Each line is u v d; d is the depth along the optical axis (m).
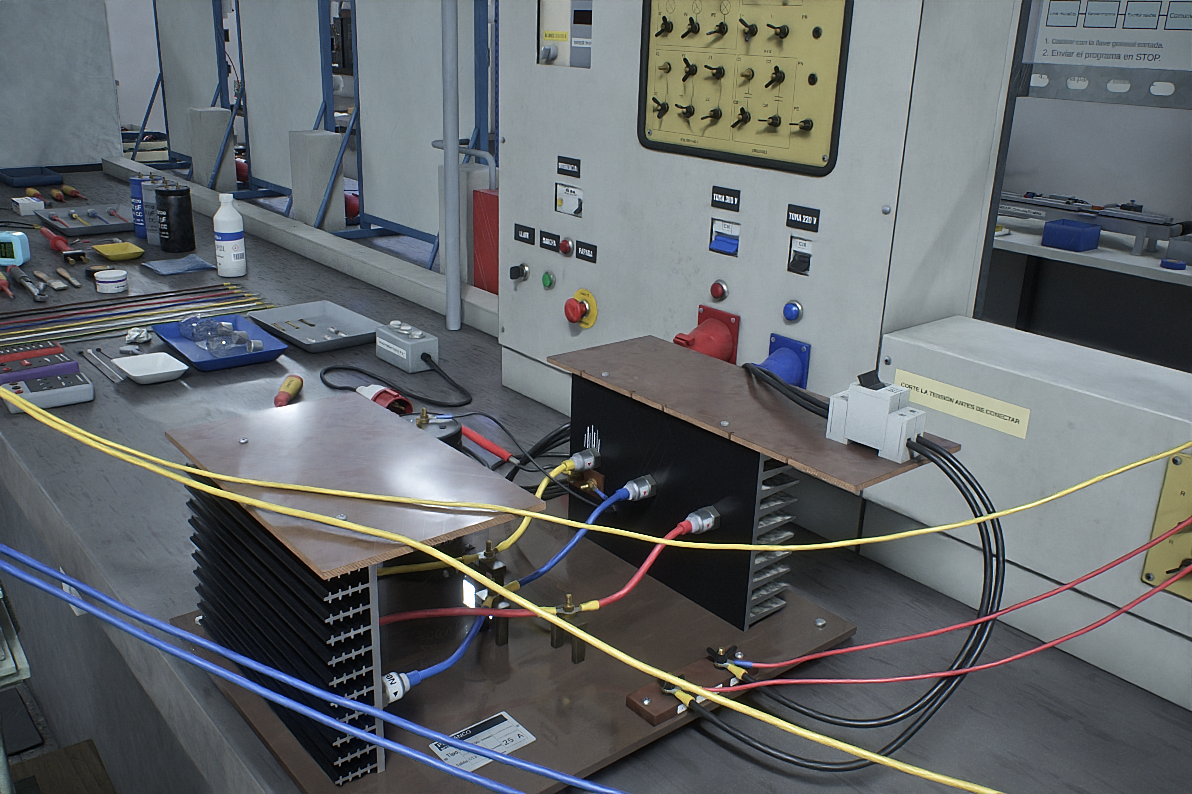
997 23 1.230
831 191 1.271
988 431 1.168
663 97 1.466
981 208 1.319
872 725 0.941
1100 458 1.075
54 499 1.428
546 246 1.732
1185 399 1.061
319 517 0.833
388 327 2.037
